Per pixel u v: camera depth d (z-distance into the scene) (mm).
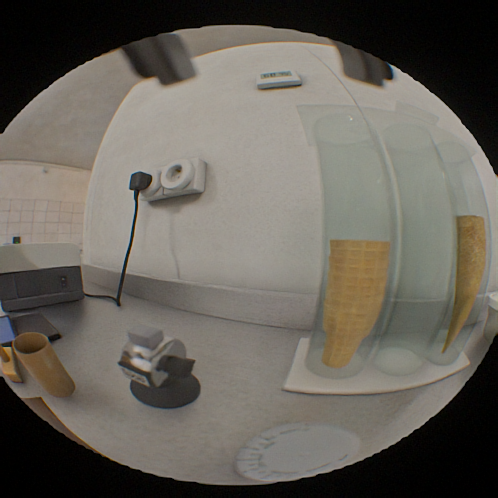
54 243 245
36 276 210
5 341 62
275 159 273
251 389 123
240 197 302
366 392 89
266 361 170
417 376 77
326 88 204
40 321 166
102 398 80
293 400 104
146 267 403
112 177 457
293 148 259
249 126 283
